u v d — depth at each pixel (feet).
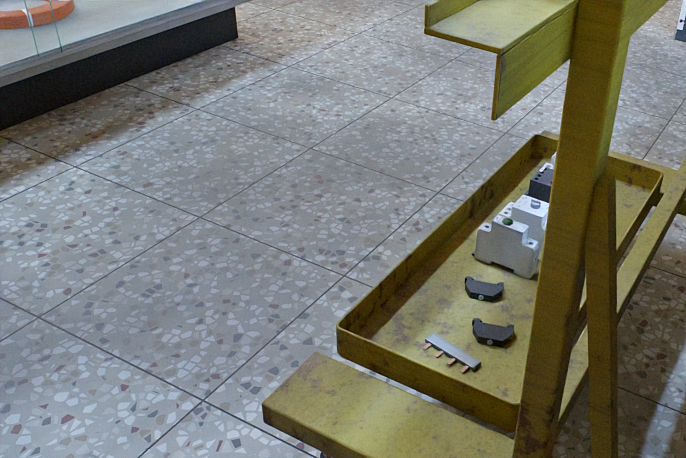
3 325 3.351
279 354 3.367
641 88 6.375
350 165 4.824
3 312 3.419
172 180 4.473
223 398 3.126
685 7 7.349
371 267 3.960
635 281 2.866
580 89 1.555
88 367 3.195
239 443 2.945
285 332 3.489
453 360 2.711
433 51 6.619
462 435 2.445
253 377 3.238
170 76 5.669
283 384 2.552
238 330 3.469
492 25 1.282
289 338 3.458
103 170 4.491
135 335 3.379
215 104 5.355
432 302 2.992
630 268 2.922
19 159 4.502
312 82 5.828
